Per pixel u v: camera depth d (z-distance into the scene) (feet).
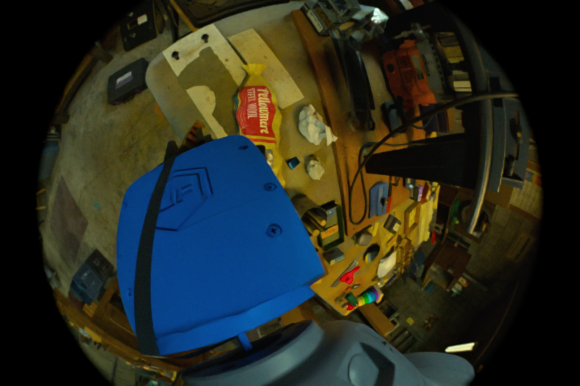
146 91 2.204
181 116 0.848
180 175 0.222
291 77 0.998
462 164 0.523
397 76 0.775
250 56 0.775
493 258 2.695
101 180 2.351
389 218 1.941
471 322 3.406
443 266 5.137
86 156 1.816
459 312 4.685
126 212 0.178
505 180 0.294
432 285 7.636
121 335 1.736
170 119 0.821
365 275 2.340
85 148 1.713
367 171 1.440
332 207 1.458
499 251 2.327
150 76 0.600
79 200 1.978
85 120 1.384
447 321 4.955
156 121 2.676
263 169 0.233
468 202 3.621
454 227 5.022
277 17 0.699
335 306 2.417
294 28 0.792
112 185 2.596
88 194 2.170
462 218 4.030
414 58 0.548
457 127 2.875
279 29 0.769
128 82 1.632
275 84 0.924
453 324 4.436
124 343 1.618
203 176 0.216
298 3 0.645
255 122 0.908
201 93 0.782
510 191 0.271
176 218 0.173
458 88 1.818
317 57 0.924
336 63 0.901
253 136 0.926
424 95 0.726
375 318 2.484
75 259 2.054
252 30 0.670
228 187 0.203
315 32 0.807
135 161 2.767
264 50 0.782
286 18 0.722
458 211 4.471
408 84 0.740
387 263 2.444
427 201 2.115
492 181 0.324
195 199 0.192
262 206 0.189
